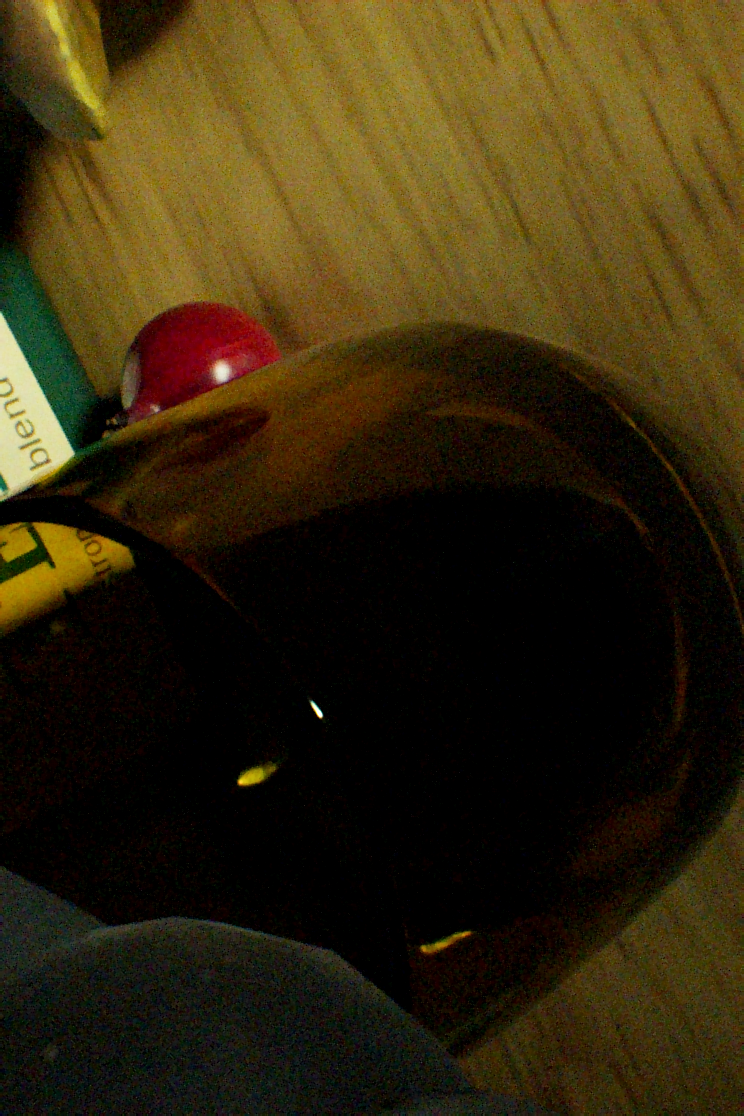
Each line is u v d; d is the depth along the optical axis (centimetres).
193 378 31.2
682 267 28.2
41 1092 6.0
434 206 30.3
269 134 31.7
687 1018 32.6
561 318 29.7
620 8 27.5
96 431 35.2
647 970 32.7
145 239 34.0
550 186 29.0
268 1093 5.9
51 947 6.5
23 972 6.4
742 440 28.5
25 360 34.7
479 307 30.5
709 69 27.0
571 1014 34.0
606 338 29.3
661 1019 32.9
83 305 35.4
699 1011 32.4
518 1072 35.2
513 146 29.2
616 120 28.1
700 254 28.0
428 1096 5.9
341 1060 6.1
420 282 31.0
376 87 30.3
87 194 34.5
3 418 34.1
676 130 27.6
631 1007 33.2
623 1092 33.9
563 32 28.1
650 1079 33.5
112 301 35.0
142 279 34.4
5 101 34.9
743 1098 32.4
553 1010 34.2
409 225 30.7
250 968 6.3
